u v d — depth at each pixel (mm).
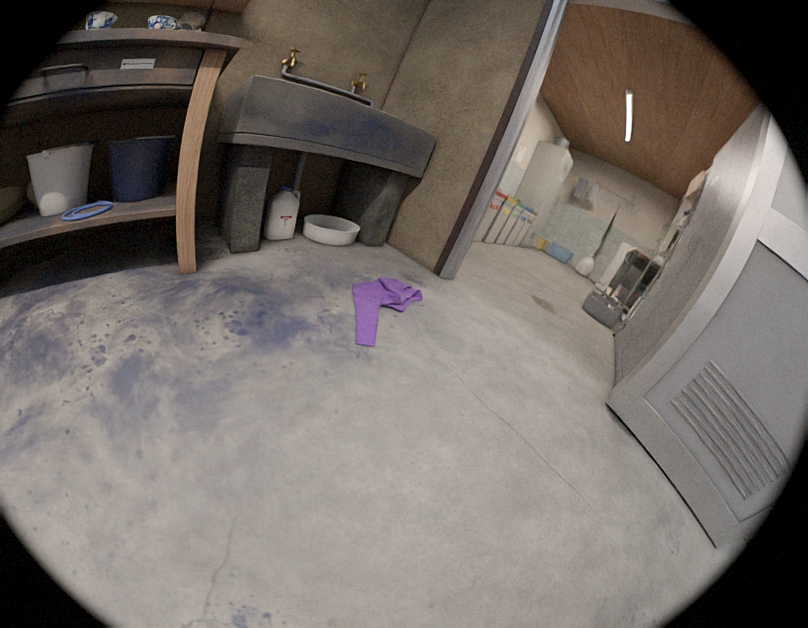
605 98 1368
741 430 233
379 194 1211
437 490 391
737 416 262
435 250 1273
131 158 439
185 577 134
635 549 232
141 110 525
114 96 251
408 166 1094
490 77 768
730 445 253
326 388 536
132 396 332
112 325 430
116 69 169
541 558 264
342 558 248
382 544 282
